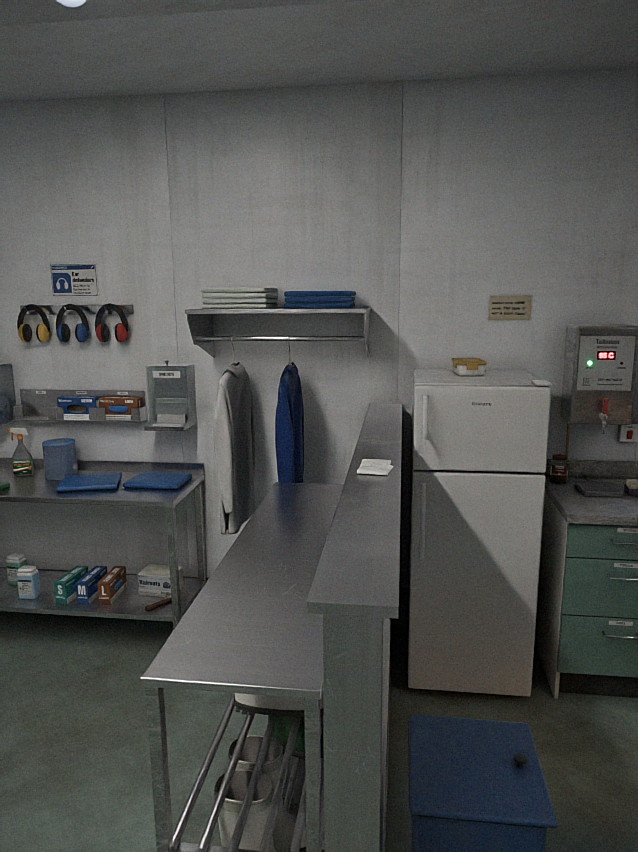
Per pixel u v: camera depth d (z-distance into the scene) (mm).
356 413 3361
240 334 3358
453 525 2764
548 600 3081
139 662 3257
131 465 3578
